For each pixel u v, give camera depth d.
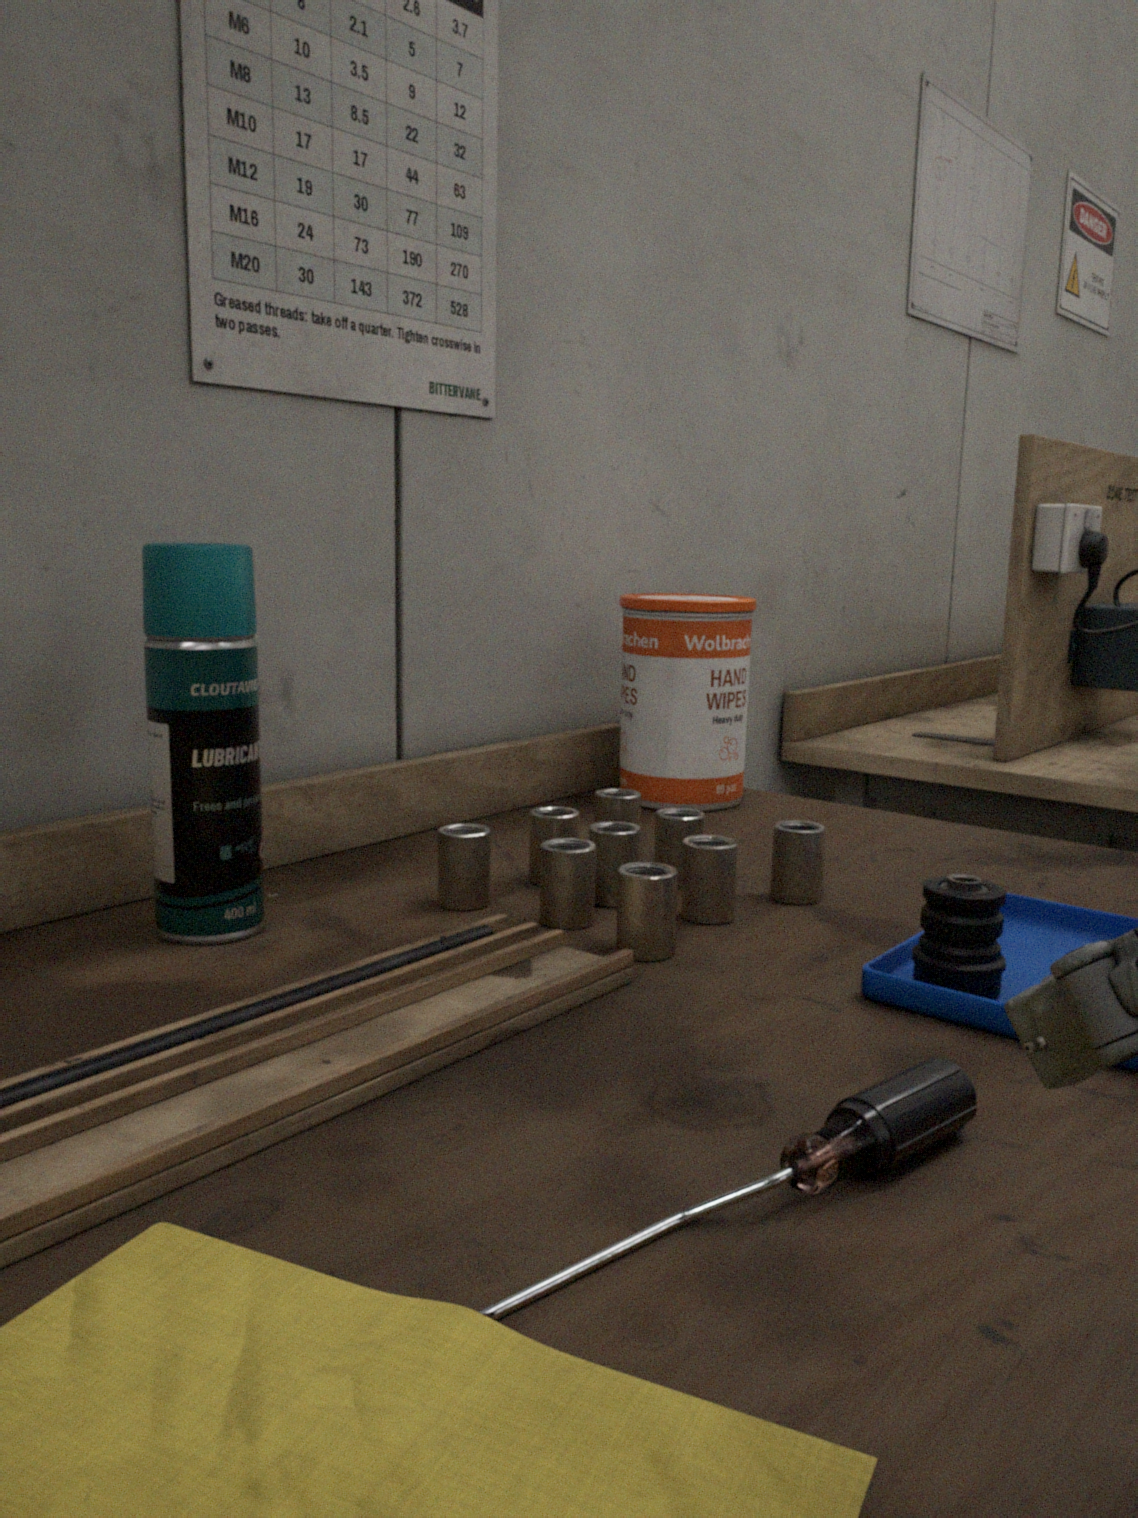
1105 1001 0.263
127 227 0.772
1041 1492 0.324
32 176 0.722
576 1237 0.436
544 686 1.149
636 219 1.167
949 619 1.893
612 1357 0.373
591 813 1.096
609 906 0.821
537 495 1.107
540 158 1.055
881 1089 0.489
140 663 0.818
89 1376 0.358
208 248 0.814
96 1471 0.322
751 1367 0.370
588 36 1.082
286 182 0.855
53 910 0.766
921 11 1.563
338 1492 0.317
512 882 0.875
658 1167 0.486
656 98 1.168
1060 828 2.475
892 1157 0.472
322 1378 0.359
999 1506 0.319
